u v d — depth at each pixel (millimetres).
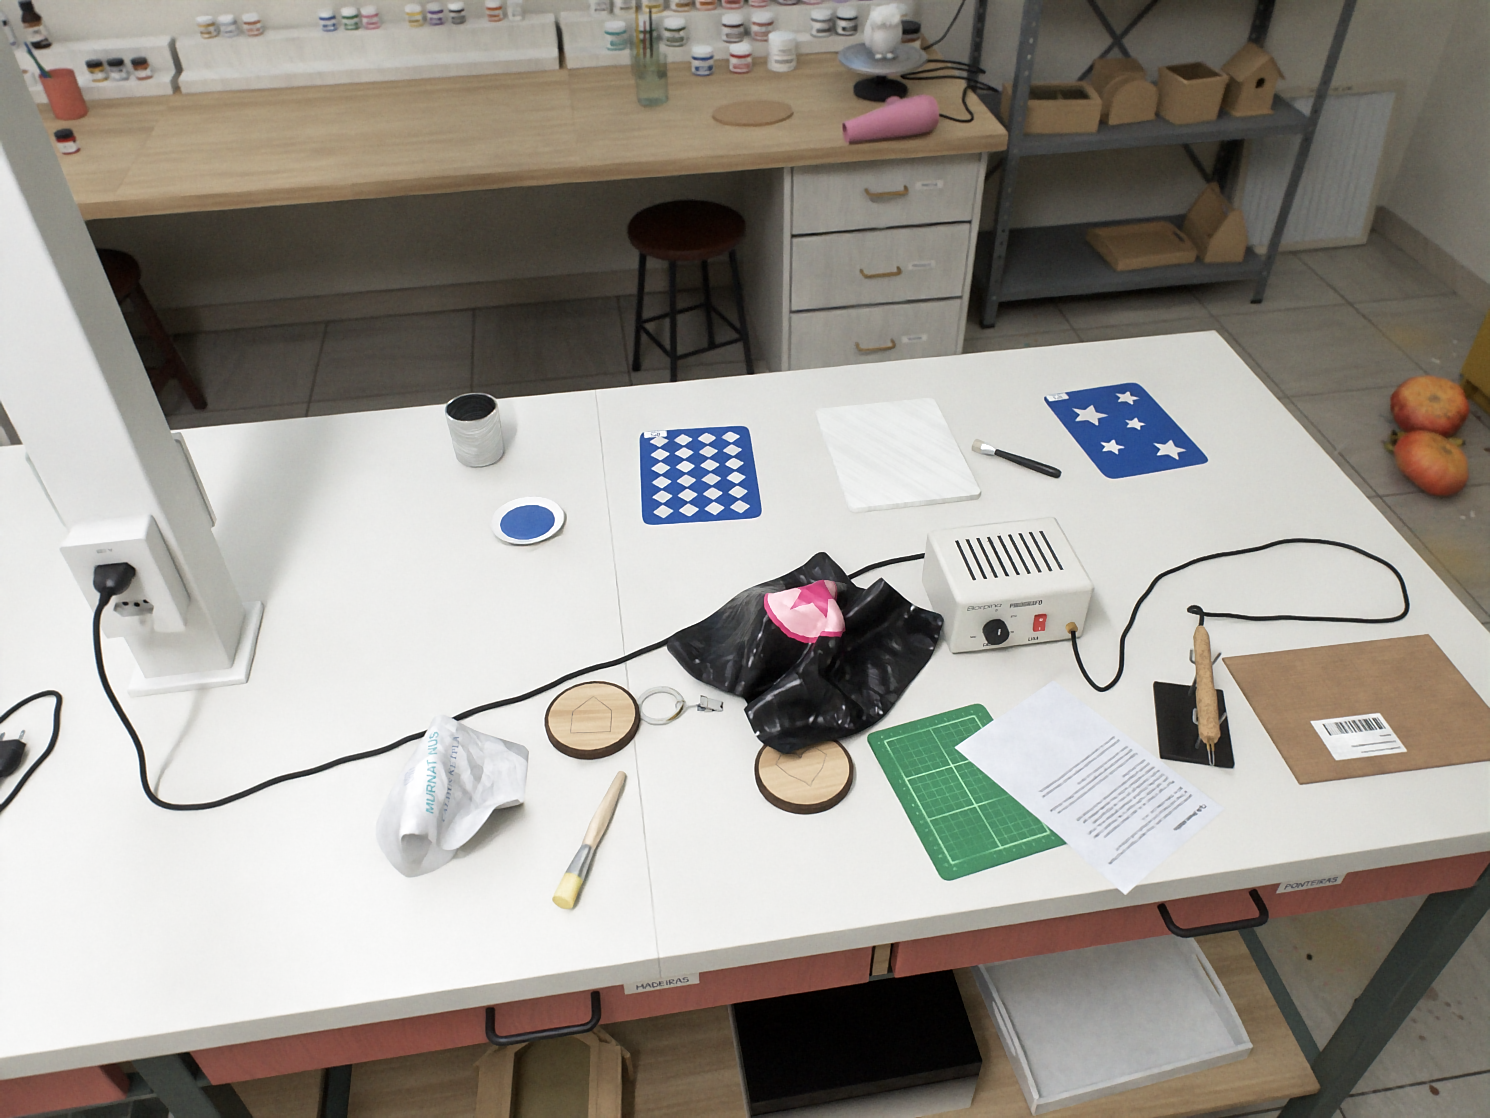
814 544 1389
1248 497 1448
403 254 3489
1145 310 3578
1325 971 1930
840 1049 1480
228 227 3352
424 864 1042
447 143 2688
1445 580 2645
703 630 1270
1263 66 3198
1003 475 1488
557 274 3611
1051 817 1086
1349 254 3841
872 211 2841
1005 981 1685
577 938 1001
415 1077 1594
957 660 1244
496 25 3030
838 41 3123
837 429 1553
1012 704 1196
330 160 2621
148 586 1092
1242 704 1193
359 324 3564
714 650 1240
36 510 1454
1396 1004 1401
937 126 2734
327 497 1468
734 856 1061
